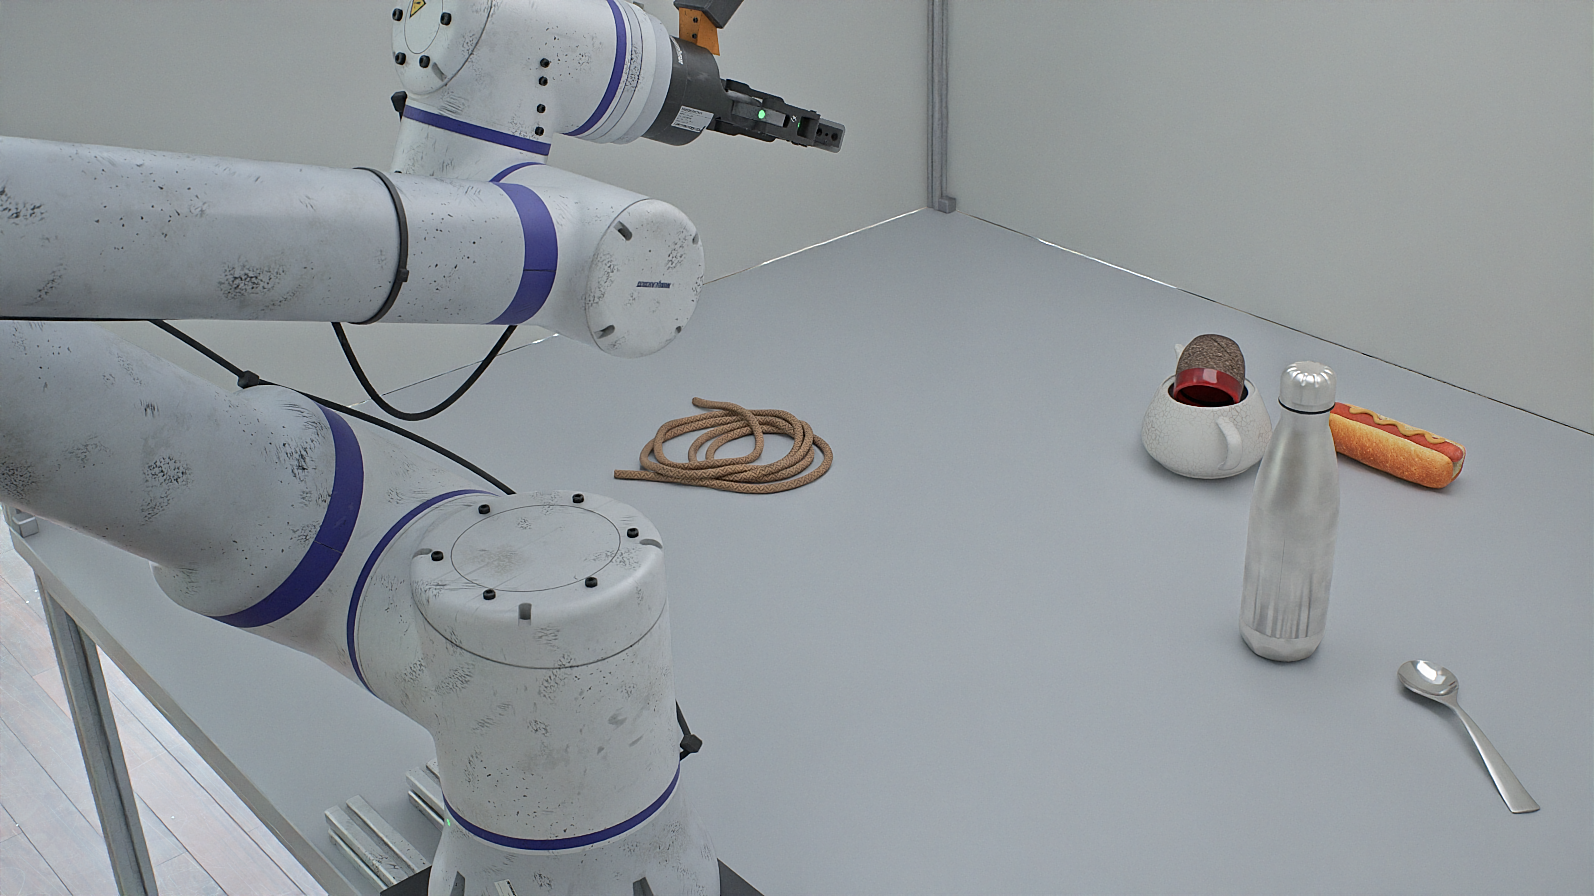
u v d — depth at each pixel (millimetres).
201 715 1534
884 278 2327
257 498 1132
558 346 2175
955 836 1365
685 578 1702
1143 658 1562
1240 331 2148
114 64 1749
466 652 1086
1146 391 2016
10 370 990
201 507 1104
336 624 1189
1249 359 2079
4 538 3558
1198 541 1730
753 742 1476
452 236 1029
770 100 1293
